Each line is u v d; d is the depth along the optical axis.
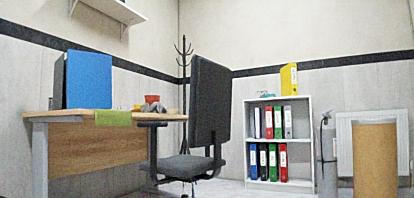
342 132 2.346
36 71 1.607
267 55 2.920
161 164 1.282
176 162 1.305
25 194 1.468
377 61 2.292
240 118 3.033
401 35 2.173
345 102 2.436
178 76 3.579
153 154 1.218
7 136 1.386
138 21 2.472
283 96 2.650
